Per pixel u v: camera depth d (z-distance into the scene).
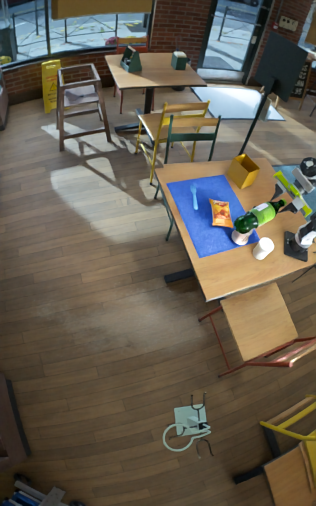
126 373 1.616
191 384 1.623
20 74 2.504
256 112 1.858
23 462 1.206
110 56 2.153
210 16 2.512
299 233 1.241
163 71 2.056
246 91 3.510
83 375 1.574
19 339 1.619
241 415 1.539
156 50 2.820
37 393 1.469
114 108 2.883
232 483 1.282
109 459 1.323
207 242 1.251
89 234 2.060
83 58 2.642
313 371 1.714
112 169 2.403
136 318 1.798
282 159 2.799
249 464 1.358
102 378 1.581
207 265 1.199
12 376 1.492
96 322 1.752
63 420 1.412
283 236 1.329
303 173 0.778
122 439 1.403
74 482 1.200
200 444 1.427
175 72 2.071
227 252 1.243
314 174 0.789
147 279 1.941
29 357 1.574
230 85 3.544
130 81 1.905
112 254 2.002
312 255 1.297
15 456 1.033
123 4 2.072
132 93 3.088
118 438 1.403
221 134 2.852
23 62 2.405
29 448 1.264
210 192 1.400
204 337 1.784
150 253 2.042
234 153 2.715
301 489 0.710
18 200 2.138
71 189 2.247
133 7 2.139
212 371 1.676
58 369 1.568
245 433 1.476
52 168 2.343
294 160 2.831
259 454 1.397
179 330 1.790
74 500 1.122
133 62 1.913
